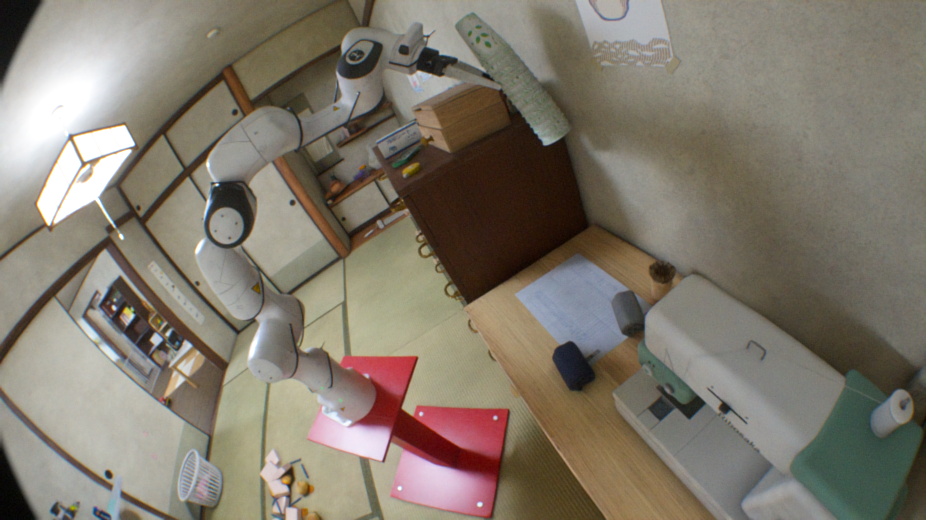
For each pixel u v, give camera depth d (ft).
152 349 10.526
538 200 2.761
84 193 2.038
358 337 6.728
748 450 0.924
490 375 4.806
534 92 1.902
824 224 0.881
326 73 9.401
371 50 1.609
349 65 1.584
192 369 9.249
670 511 1.064
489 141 2.303
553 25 1.734
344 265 9.910
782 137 0.903
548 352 2.117
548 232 2.979
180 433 4.674
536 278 2.723
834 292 0.933
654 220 2.142
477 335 5.550
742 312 0.858
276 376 1.816
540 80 2.325
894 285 0.573
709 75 1.066
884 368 0.661
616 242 2.681
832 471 0.358
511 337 2.338
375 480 3.896
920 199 0.363
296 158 9.431
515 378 2.053
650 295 2.128
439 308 6.483
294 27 6.246
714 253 1.718
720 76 1.016
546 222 2.913
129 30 1.420
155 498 2.677
